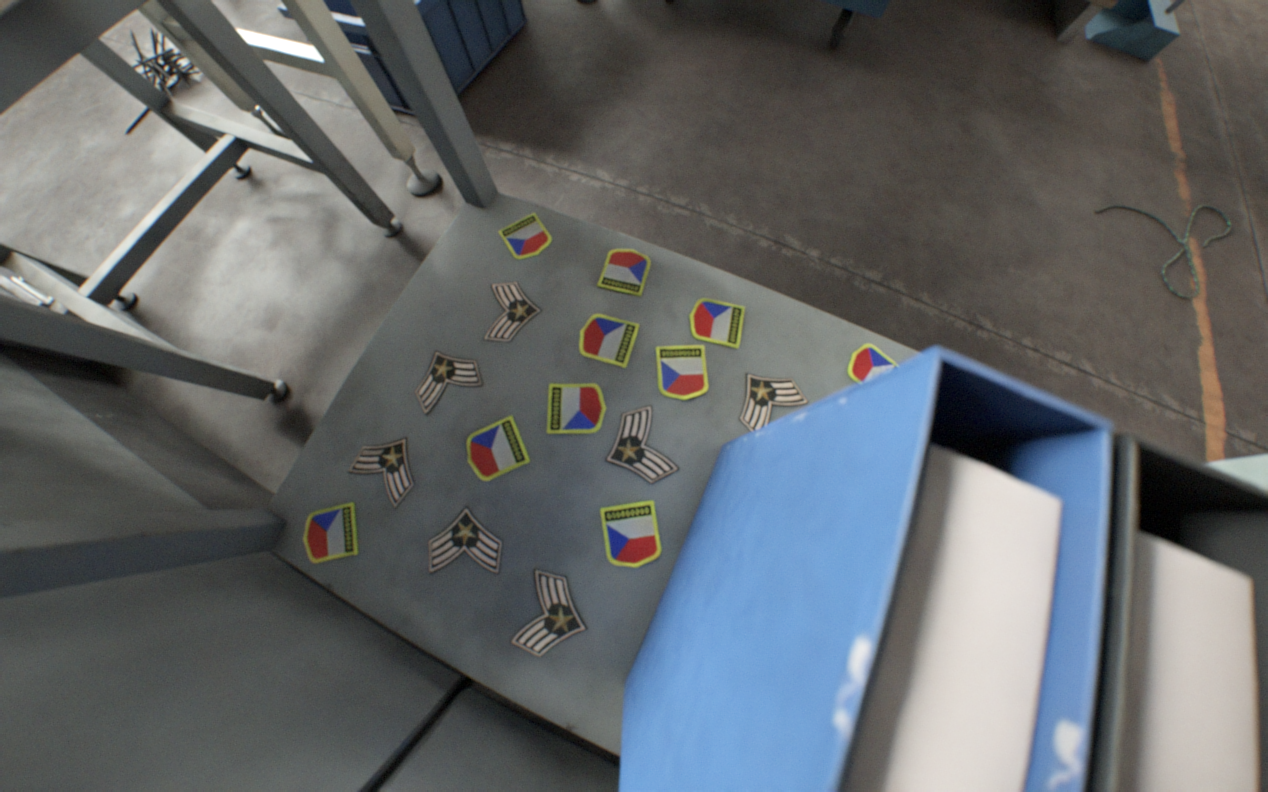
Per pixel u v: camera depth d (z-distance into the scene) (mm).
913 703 93
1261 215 781
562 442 423
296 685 285
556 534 393
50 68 284
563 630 362
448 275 491
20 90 274
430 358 455
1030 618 99
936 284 712
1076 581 98
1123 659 86
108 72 559
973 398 126
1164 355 662
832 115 859
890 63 930
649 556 384
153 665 238
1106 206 776
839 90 890
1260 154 849
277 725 246
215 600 324
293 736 244
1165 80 940
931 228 755
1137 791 84
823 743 88
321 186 801
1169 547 104
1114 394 638
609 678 349
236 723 232
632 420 429
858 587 104
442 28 758
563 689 346
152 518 282
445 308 475
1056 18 1018
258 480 598
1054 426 118
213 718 227
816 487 160
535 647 357
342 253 741
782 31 968
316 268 731
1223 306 698
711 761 134
